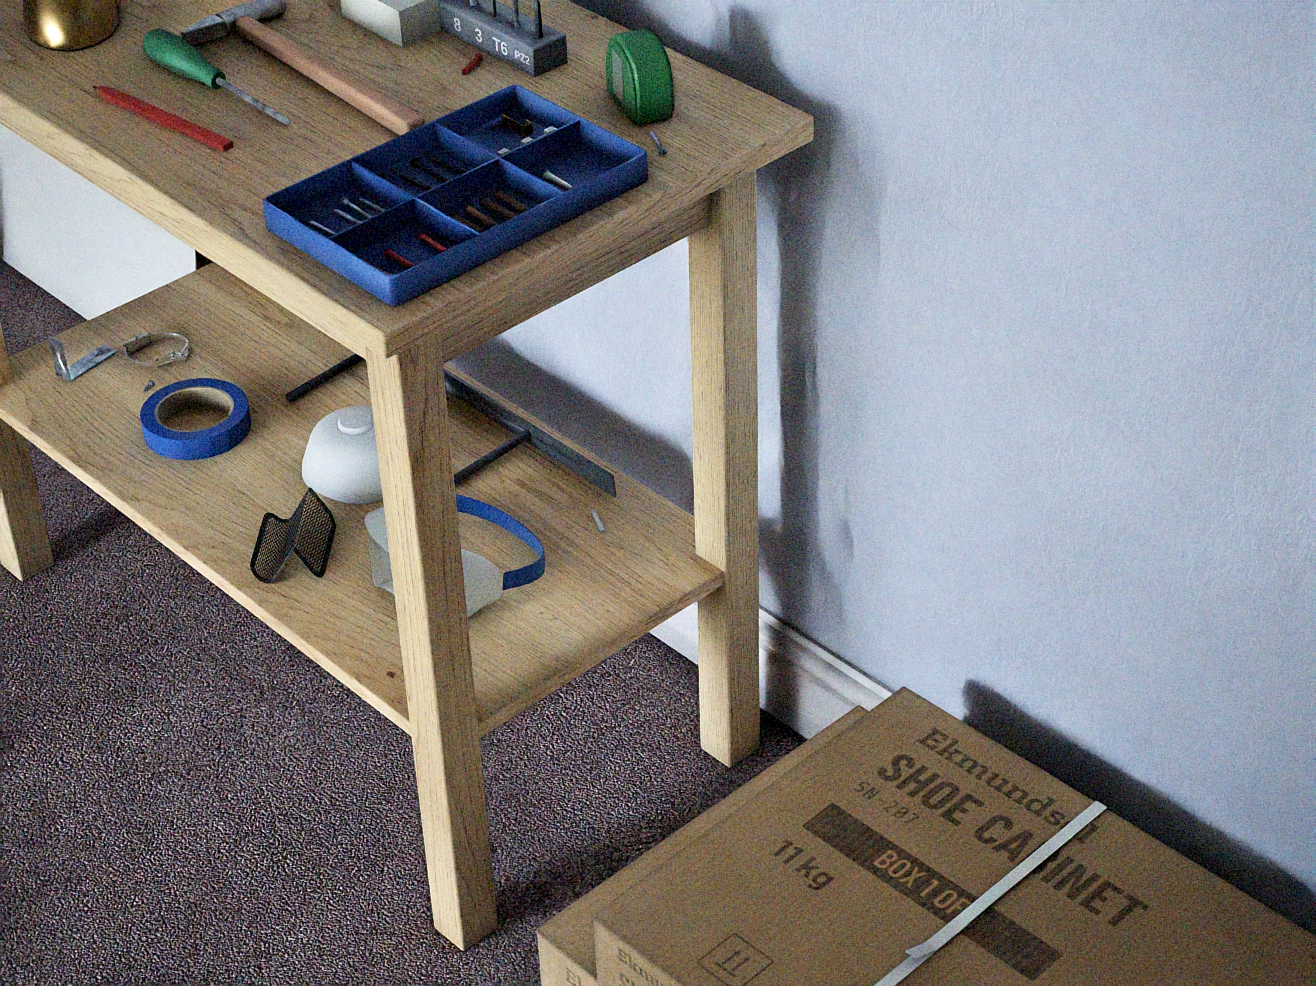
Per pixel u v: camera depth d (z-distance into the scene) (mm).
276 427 2643
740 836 2208
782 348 2389
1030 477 2204
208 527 2511
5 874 2498
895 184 2167
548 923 2266
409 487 2065
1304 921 2194
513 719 2659
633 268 2513
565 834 2522
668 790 2568
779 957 2095
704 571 2435
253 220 2050
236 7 2309
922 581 2387
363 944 2412
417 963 2391
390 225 2014
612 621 2379
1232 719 2148
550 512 2515
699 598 2427
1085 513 2172
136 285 3170
